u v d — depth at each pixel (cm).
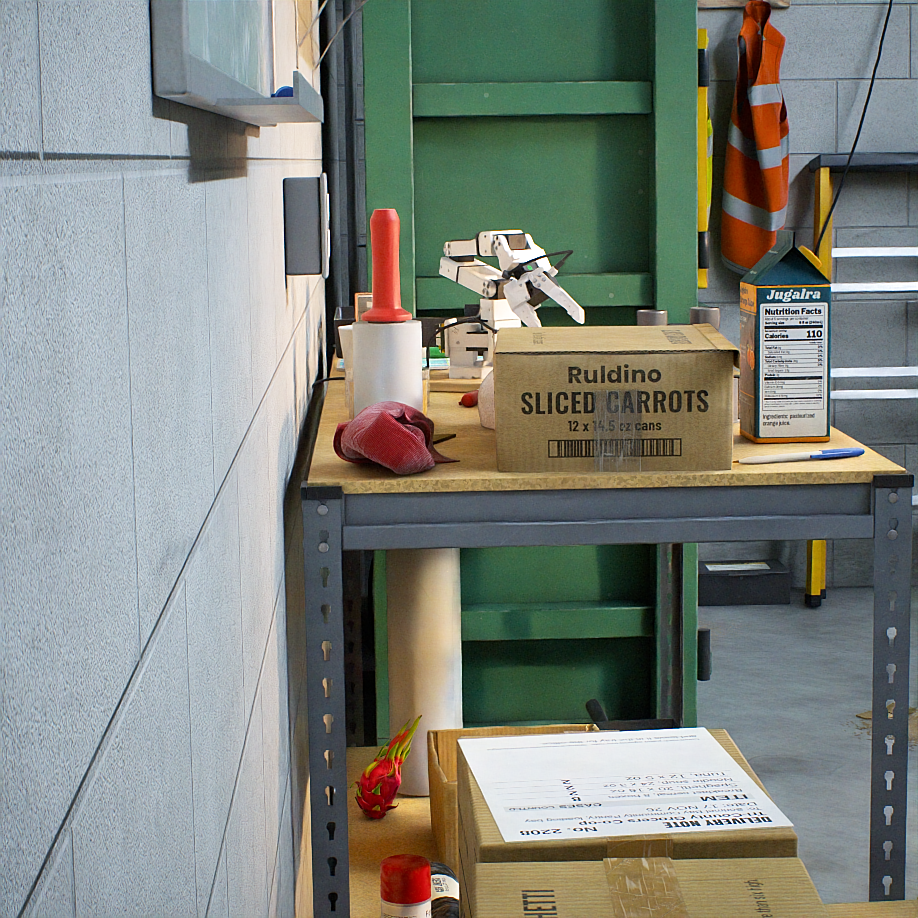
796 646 530.6
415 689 352.6
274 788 187.0
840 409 594.7
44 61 64.4
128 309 85.0
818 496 216.3
